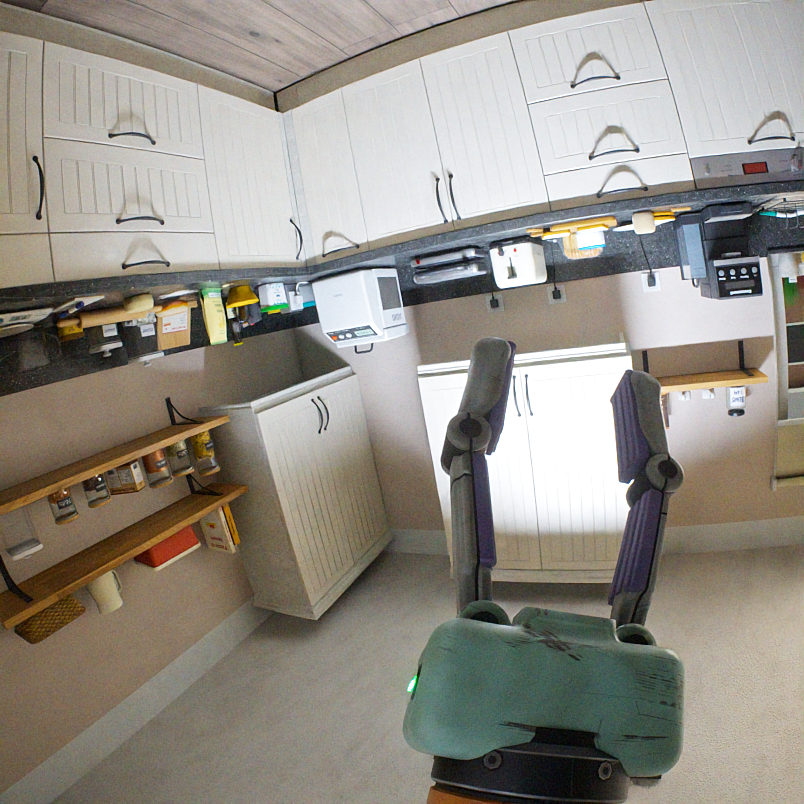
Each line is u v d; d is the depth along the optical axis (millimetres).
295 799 1150
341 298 2013
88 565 1316
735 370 1837
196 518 1708
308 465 2180
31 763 1018
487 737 67
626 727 67
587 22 1274
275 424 2004
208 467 1981
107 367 1632
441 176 1624
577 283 2077
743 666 1295
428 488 2632
